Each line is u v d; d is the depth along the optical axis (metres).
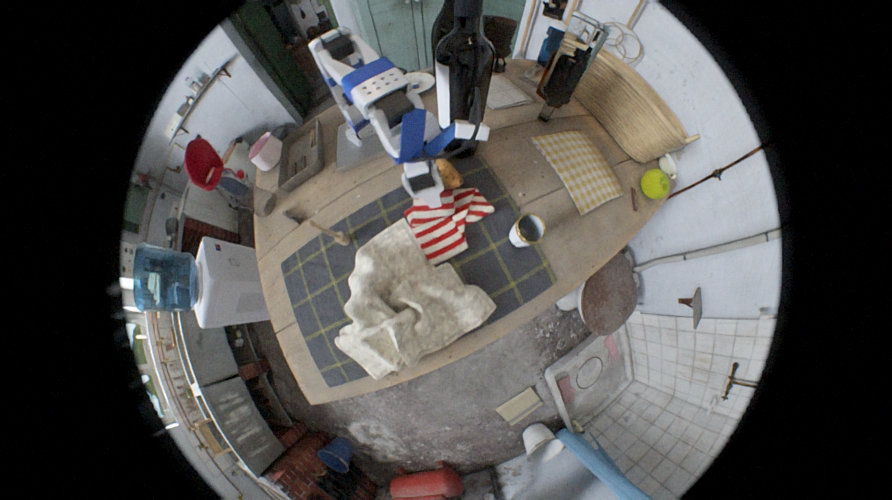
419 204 0.289
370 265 0.273
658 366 0.638
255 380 0.871
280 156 0.305
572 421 0.922
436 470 0.828
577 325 1.098
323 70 0.118
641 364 0.827
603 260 0.312
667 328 0.579
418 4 0.458
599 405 0.940
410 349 0.263
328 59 0.091
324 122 0.362
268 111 0.842
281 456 0.467
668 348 0.560
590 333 1.088
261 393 0.815
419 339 0.278
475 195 0.320
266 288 0.300
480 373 1.063
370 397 1.026
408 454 0.946
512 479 0.700
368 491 0.698
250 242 1.176
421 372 0.285
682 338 0.448
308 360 0.282
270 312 0.293
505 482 0.692
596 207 0.327
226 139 0.657
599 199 0.321
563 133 0.345
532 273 0.307
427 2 0.453
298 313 0.294
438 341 0.287
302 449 0.631
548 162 0.340
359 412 1.002
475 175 0.331
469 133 0.168
